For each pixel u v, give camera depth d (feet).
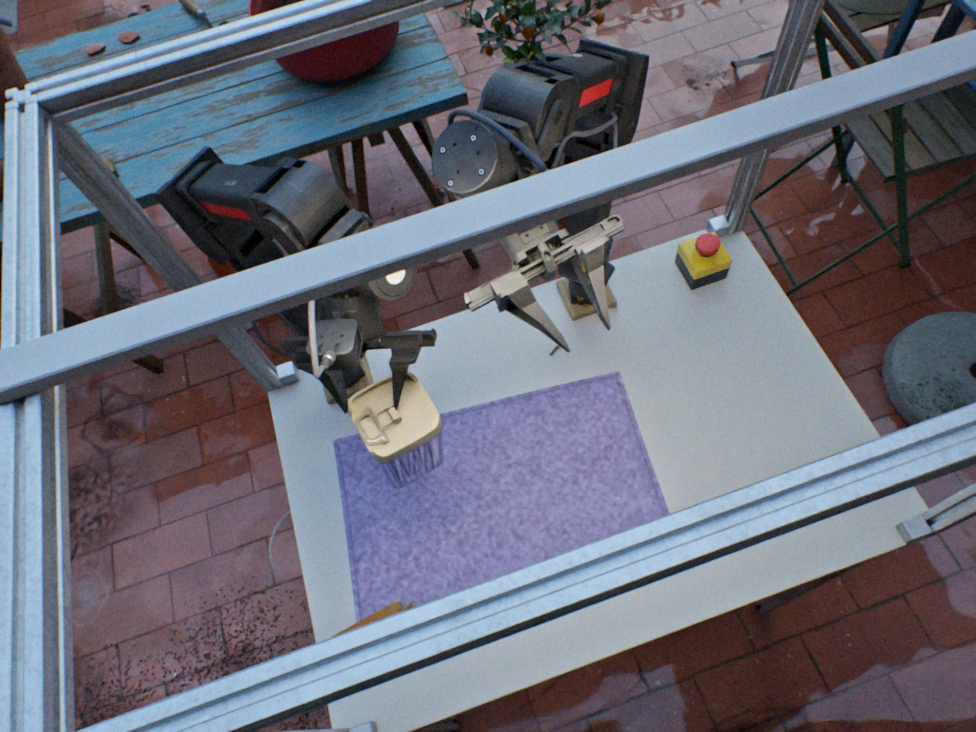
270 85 5.514
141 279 7.941
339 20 2.171
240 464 6.729
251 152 5.183
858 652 5.428
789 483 1.303
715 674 5.457
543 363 3.737
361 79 5.437
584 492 3.368
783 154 7.831
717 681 5.433
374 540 3.364
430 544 3.327
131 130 5.432
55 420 1.606
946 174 7.470
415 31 5.642
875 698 5.273
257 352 3.534
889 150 5.754
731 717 5.309
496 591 1.266
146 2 10.453
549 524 3.313
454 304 7.341
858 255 7.112
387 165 8.382
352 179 8.335
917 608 5.531
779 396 3.511
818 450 3.361
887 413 6.303
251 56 2.156
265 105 5.410
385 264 1.583
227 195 2.261
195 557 6.337
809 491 1.314
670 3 9.226
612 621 3.095
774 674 5.415
